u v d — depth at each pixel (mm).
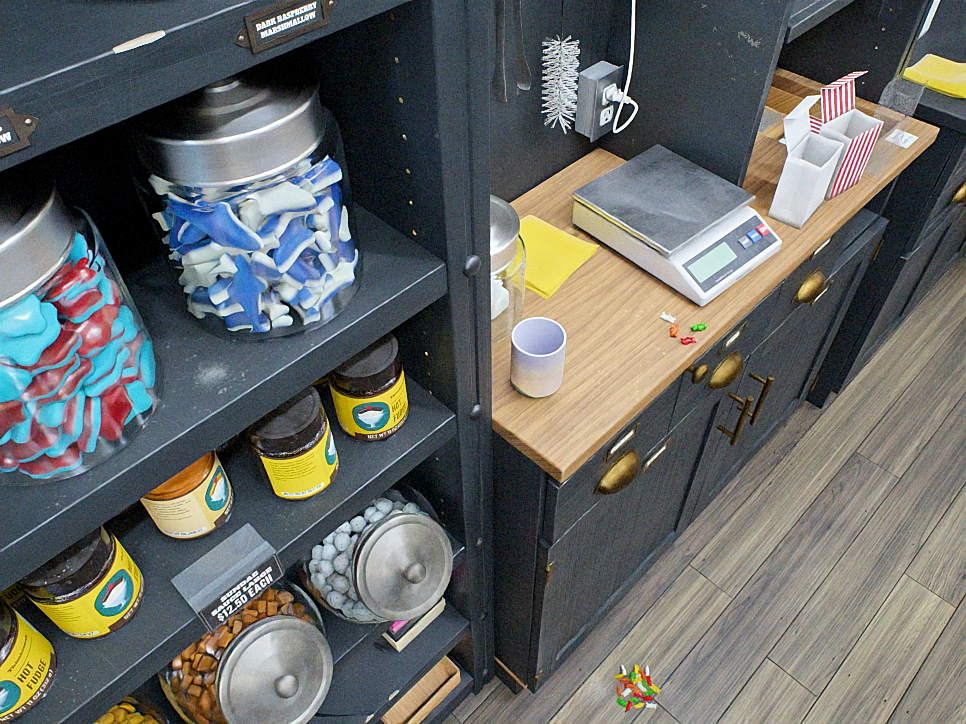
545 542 1135
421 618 1350
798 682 1686
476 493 1105
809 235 1254
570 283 1184
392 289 733
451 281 774
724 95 1184
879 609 1792
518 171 1301
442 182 686
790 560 1877
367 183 785
